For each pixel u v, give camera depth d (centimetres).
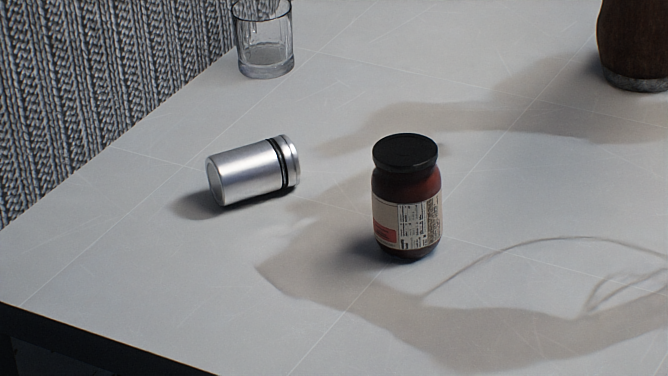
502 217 180.0
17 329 175.2
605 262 171.3
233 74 213.7
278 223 181.9
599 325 162.0
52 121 188.3
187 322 166.9
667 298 165.1
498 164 189.8
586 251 173.3
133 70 200.6
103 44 193.7
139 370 167.3
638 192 182.6
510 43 216.2
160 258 177.4
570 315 163.7
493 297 167.2
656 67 198.9
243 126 201.5
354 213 182.7
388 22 224.1
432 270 172.1
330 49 218.2
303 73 212.7
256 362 160.4
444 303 166.9
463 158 191.5
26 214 187.0
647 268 169.9
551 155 190.8
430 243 172.6
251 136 199.3
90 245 180.5
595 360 157.2
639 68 199.4
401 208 169.2
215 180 184.4
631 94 202.2
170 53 207.1
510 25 220.9
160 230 182.3
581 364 156.8
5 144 181.5
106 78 195.9
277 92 208.6
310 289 170.5
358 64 213.9
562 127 196.2
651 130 194.2
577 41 215.5
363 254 175.5
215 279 173.3
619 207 180.2
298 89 209.0
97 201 188.5
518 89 205.2
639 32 196.5
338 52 217.2
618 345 159.0
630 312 163.5
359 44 218.9
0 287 174.6
